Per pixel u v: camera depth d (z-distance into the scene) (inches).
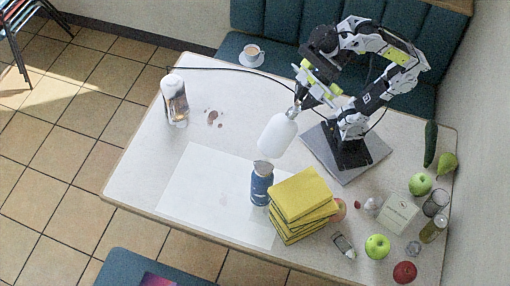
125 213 86.51
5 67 108.13
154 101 65.28
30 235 82.67
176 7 100.29
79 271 79.22
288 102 65.83
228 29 100.63
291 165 59.74
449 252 51.55
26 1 96.24
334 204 49.15
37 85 104.73
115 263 62.56
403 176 59.19
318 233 54.31
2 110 100.08
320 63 43.11
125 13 107.56
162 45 112.46
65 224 84.51
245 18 87.72
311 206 47.45
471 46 68.27
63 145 95.04
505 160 42.70
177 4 99.40
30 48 112.12
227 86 67.23
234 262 81.70
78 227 84.31
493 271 37.35
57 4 113.16
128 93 103.82
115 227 84.72
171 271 62.38
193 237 84.25
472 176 51.82
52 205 86.70
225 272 80.55
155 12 103.86
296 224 48.12
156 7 102.37
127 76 106.87
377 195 57.47
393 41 45.70
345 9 78.69
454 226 52.89
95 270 79.55
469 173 53.31
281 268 81.29
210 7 96.91
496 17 57.65
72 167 91.97
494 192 43.27
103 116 99.83
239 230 54.26
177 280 61.58
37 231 83.34
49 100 102.11
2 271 77.96
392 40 45.69
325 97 45.73
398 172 59.53
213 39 104.95
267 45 88.53
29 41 113.76
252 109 64.89
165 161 59.51
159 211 55.33
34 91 103.62
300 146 61.50
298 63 85.98
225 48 87.72
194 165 59.29
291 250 52.98
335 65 45.41
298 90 48.07
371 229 54.72
